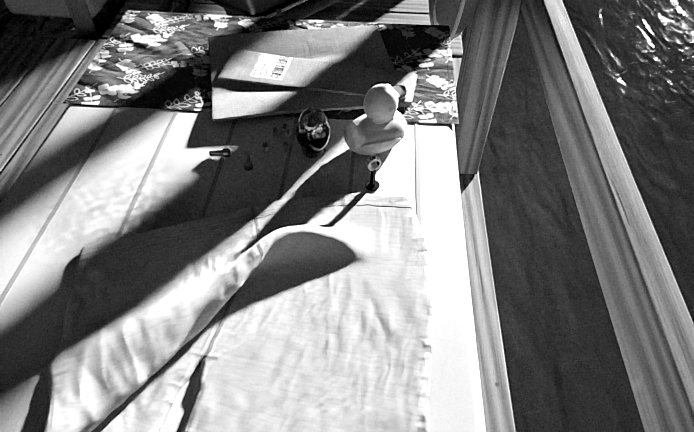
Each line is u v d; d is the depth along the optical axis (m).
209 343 0.521
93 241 0.612
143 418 0.473
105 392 0.471
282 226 0.621
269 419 0.472
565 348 1.781
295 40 0.883
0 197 1.435
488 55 1.239
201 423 0.470
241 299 0.554
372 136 0.684
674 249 2.066
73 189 0.667
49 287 0.571
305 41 0.883
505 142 2.481
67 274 0.582
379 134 0.686
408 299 0.556
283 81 0.807
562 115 0.857
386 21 2.084
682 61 2.938
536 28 1.032
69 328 0.530
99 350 0.497
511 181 2.308
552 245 2.073
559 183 2.302
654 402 0.546
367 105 0.671
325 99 0.778
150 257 0.590
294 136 0.740
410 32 0.926
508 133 2.525
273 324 0.535
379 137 0.686
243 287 0.564
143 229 0.625
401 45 0.898
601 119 0.770
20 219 0.634
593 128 0.756
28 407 0.468
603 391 1.685
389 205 0.646
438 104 0.790
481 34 1.203
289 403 0.482
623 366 1.741
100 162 0.700
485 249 1.331
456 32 1.030
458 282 0.578
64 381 0.478
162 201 0.655
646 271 0.591
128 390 0.475
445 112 0.778
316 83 0.803
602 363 1.747
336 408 0.479
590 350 1.778
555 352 1.771
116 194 0.662
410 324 0.536
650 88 2.769
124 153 0.713
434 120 0.765
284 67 0.833
